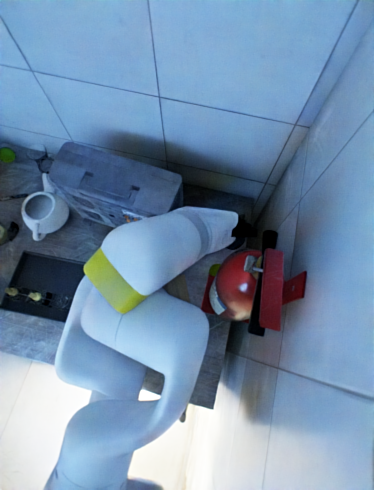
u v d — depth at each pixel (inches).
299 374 14.29
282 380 16.40
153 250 10.40
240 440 22.20
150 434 10.98
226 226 16.15
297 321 16.29
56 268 33.42
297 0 16.08
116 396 18.73
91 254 34.24
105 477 11.98
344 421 9.74
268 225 32.15
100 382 18.82
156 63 22.11
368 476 8.05
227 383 33.88
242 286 16.44
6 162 37.88
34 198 34.91
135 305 11.34
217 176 34.70
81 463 11.76
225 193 37.43
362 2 15.45
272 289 12.67
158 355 10.79
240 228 17.71
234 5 17.09
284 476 13.23
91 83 25.68
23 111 32.09
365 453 8.38
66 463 12.10
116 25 20.05
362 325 10.04
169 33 19.65
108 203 28.02
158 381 29.55
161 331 10.88
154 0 17.92
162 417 10.77
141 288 10.73
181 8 17.97
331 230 14.64
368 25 16.36
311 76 20.02
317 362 12.70
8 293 29.41
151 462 56.03
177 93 24.34
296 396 14.02
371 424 8.42
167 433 57.76
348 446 9.22
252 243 41.06
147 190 27.05
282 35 17.99
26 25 21.81
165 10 18.32
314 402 12.10
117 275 10.91
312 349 13.51
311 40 17.85
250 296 16.39
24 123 34.27
